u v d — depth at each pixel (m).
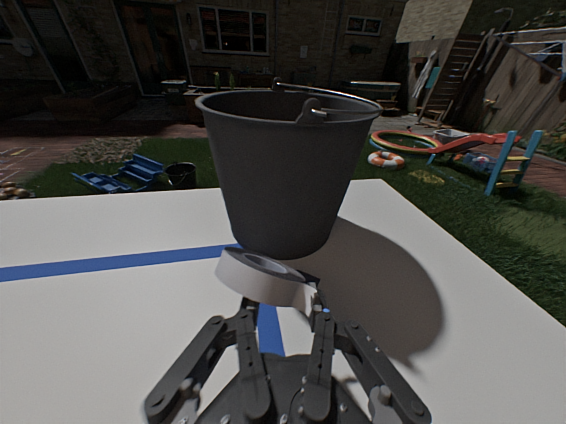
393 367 0.109
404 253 0.430
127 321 0.298
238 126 0.239
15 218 0.466
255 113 0.449
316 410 0.084
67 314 0.302
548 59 3.566
